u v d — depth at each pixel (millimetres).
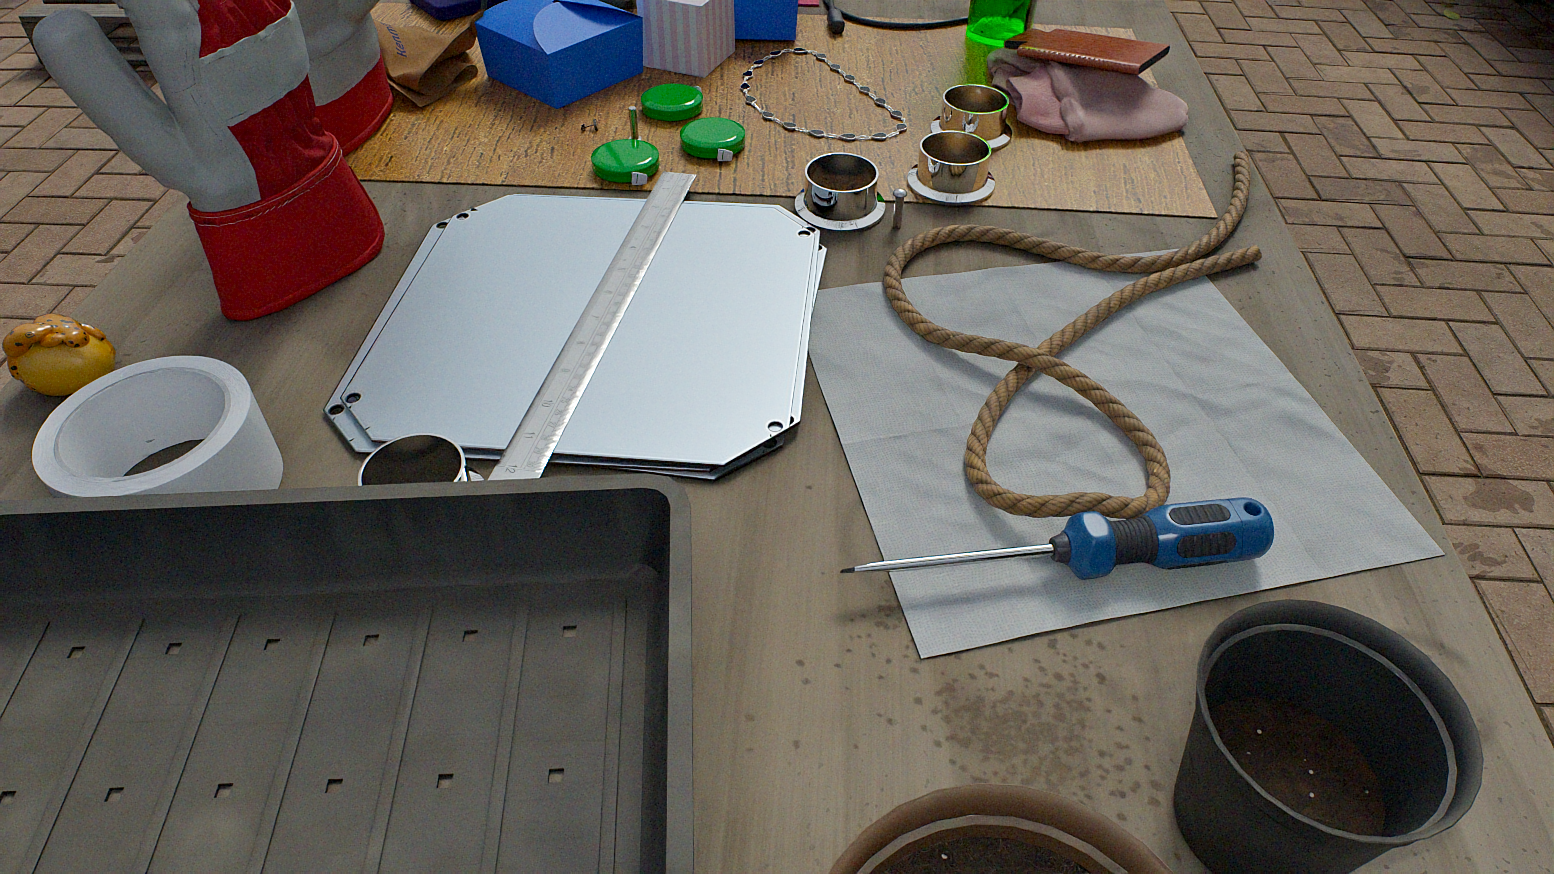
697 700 431
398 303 618
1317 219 2217
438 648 446
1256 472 530
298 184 593
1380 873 377
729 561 485
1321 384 583
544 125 798
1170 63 900
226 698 426
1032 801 296
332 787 400
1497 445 1701
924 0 999
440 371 571
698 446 528
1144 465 533
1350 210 2246
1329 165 2394
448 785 401
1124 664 445
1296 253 681
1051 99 798
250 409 490
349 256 648
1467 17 3109
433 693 429
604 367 574
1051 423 555
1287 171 2369
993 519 504
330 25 714
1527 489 1626
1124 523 469
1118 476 526
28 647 441
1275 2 3147
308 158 596
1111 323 620
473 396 556
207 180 551
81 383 559
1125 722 424
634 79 859
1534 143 2501
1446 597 472
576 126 797
